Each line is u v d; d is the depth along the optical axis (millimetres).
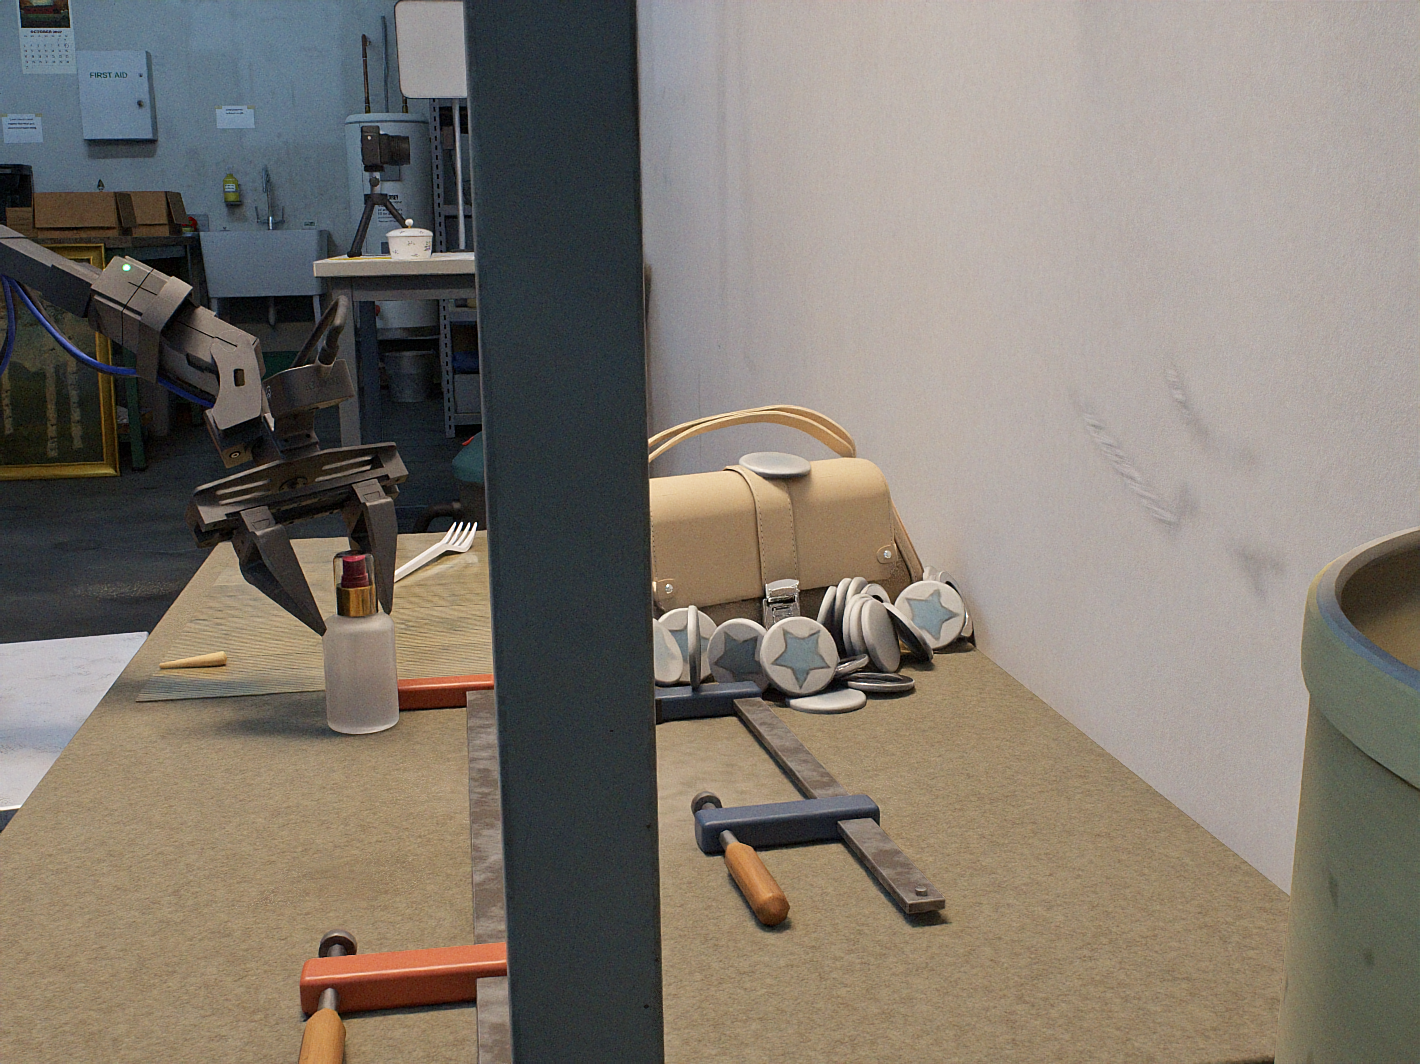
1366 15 705
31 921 789
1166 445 926
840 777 972
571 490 341
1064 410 1080
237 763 1019
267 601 1464
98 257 5741
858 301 1616
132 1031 677
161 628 1376
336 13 8762
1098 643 1041
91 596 3869
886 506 1278
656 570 1175
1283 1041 255
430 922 779
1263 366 810
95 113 8526
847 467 1273
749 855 809
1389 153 693
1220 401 858
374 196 3549
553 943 359
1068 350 1068
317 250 8374
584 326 335
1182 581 914
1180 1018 671
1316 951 235
